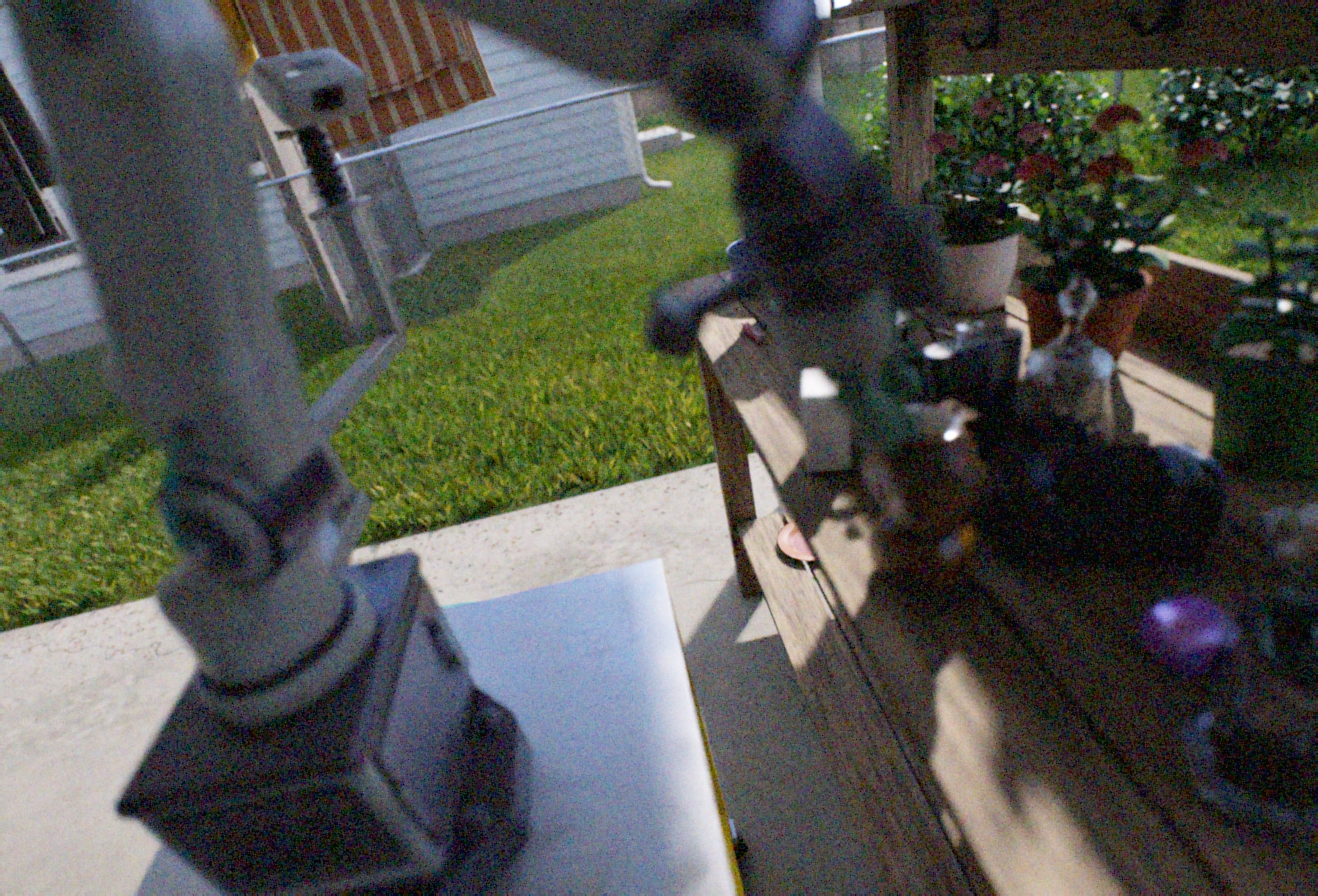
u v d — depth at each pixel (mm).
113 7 209
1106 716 371
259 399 306
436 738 471
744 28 182
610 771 548
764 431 743
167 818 372
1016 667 414
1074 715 377
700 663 1520
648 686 619
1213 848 300
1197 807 317
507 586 1919
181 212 248
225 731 394
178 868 546
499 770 521
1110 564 467
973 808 346
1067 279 684
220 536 324
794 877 1070
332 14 1131
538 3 199
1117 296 613
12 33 220
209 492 318
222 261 268
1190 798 322
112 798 1517
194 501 319
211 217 256
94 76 223
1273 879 283
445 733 489
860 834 884
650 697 607
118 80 223
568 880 475
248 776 361
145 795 363
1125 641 410
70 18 213
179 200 246
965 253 837
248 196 274
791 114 202
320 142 680
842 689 1095
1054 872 310
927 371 556
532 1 199
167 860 555
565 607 740
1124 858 307
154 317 278
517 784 513
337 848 398
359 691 401
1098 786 339
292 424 334
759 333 958
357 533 605
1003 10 859
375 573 509
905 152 1169
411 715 441
